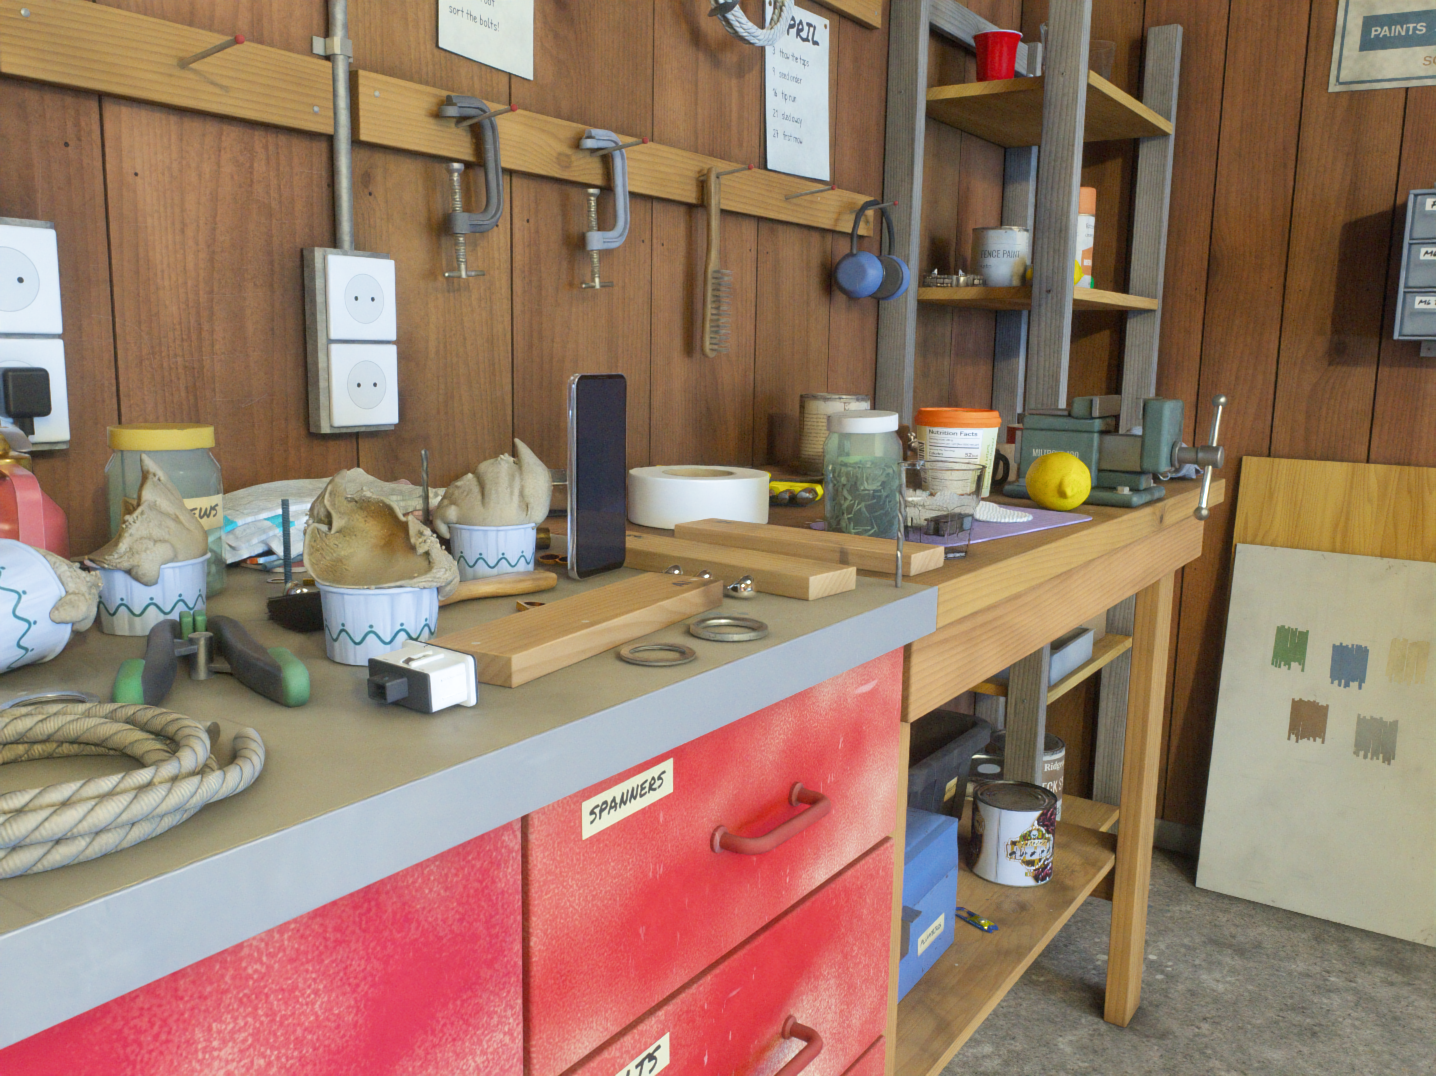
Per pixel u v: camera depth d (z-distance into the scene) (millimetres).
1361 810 2376
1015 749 2206
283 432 1206
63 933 398
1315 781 2424
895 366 2248
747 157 1842
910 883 1511
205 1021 476
